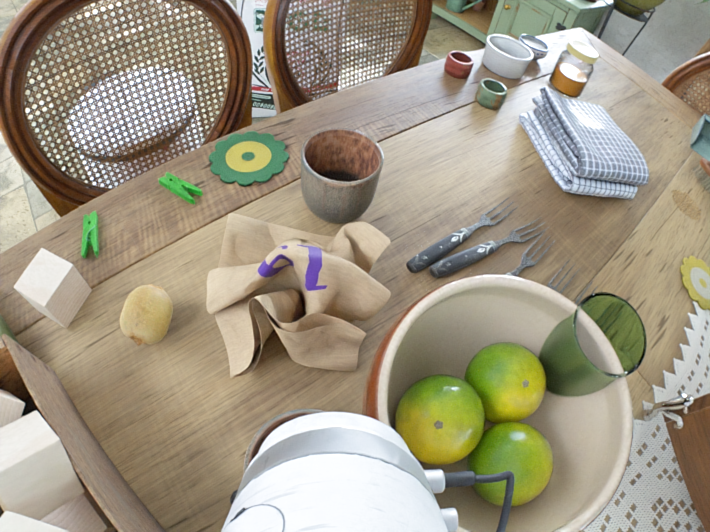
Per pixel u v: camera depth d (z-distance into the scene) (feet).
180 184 1.543
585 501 0.873
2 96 1.508
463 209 1.677
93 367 1.172
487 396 1.052
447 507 0.983
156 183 1.576
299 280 1.258
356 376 1.271
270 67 2.372
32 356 1.009
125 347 1.223
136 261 1.388
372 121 1.901
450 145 1.880
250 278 1.163
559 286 1.534
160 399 1.157
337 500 0.319
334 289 1.181
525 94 2.234
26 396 1.046
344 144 1.513
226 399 1.186
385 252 1.522
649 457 1.183
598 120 1.849
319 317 1.113
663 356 1.417
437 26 7.855
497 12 6.625
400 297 1.432
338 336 1.143
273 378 1.238
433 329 1.184
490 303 1.190
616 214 1.802
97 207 1.486
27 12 1.394
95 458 0.920
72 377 1.143
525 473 0.896
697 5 4.896
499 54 2.177
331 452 0.425
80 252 1.375
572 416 1.107
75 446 0.846
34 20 1.428
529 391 1.027
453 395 0.968
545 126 1.860
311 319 1.102
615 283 1.579
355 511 0.303
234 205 1.557
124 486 0.960
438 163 1.804
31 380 0.872
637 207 1.858
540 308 1.152
